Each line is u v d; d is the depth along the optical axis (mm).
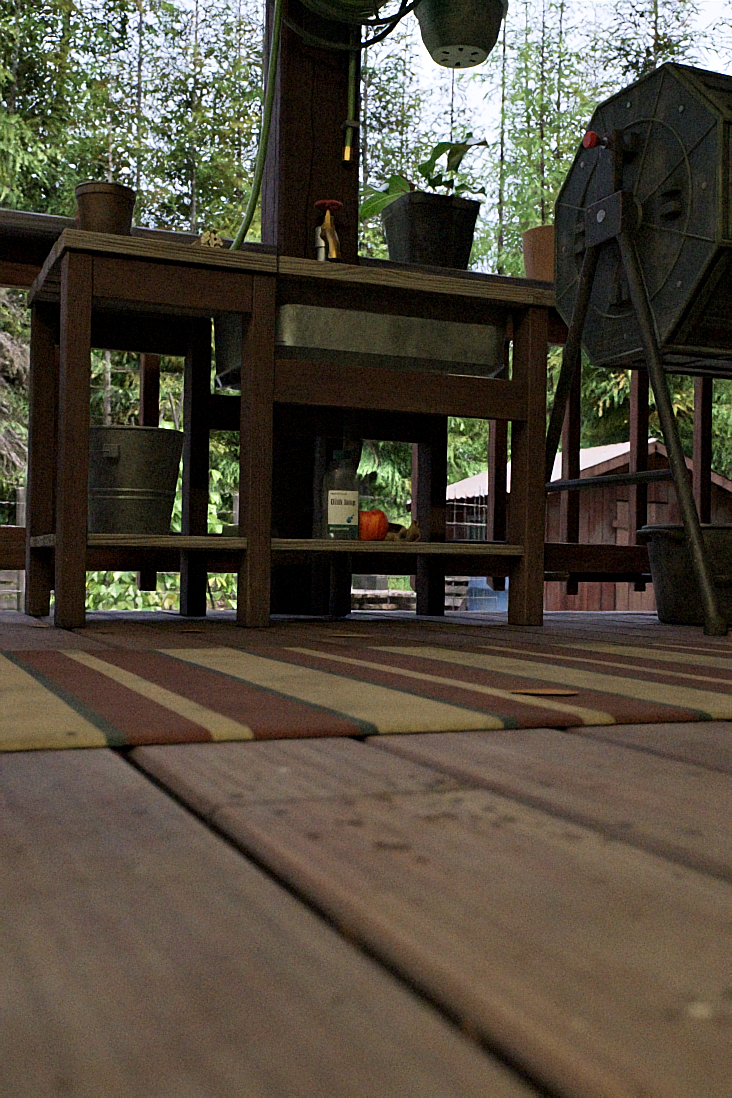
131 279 1845
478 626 2099
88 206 1858
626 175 2290
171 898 362
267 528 1932
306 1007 275
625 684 1002
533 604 2134
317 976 296
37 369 2178
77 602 1808
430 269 2637
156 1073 238
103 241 1816
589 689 952
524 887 382
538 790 549
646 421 3035
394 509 20124
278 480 2486
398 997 282
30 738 643
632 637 1837
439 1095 230
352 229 2557
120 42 24287
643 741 715
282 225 2494
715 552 2230
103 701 811
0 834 442
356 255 2567
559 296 2504
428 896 369
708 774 602
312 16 2515
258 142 30424
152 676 994
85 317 1815
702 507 3106
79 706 781
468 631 1921
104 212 1855
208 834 449
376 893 372
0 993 280
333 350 2035
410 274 2026
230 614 2413
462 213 2693
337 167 2543
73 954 309
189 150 21458
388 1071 241
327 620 2220
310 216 2518
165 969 299
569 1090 241
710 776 596
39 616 2178
